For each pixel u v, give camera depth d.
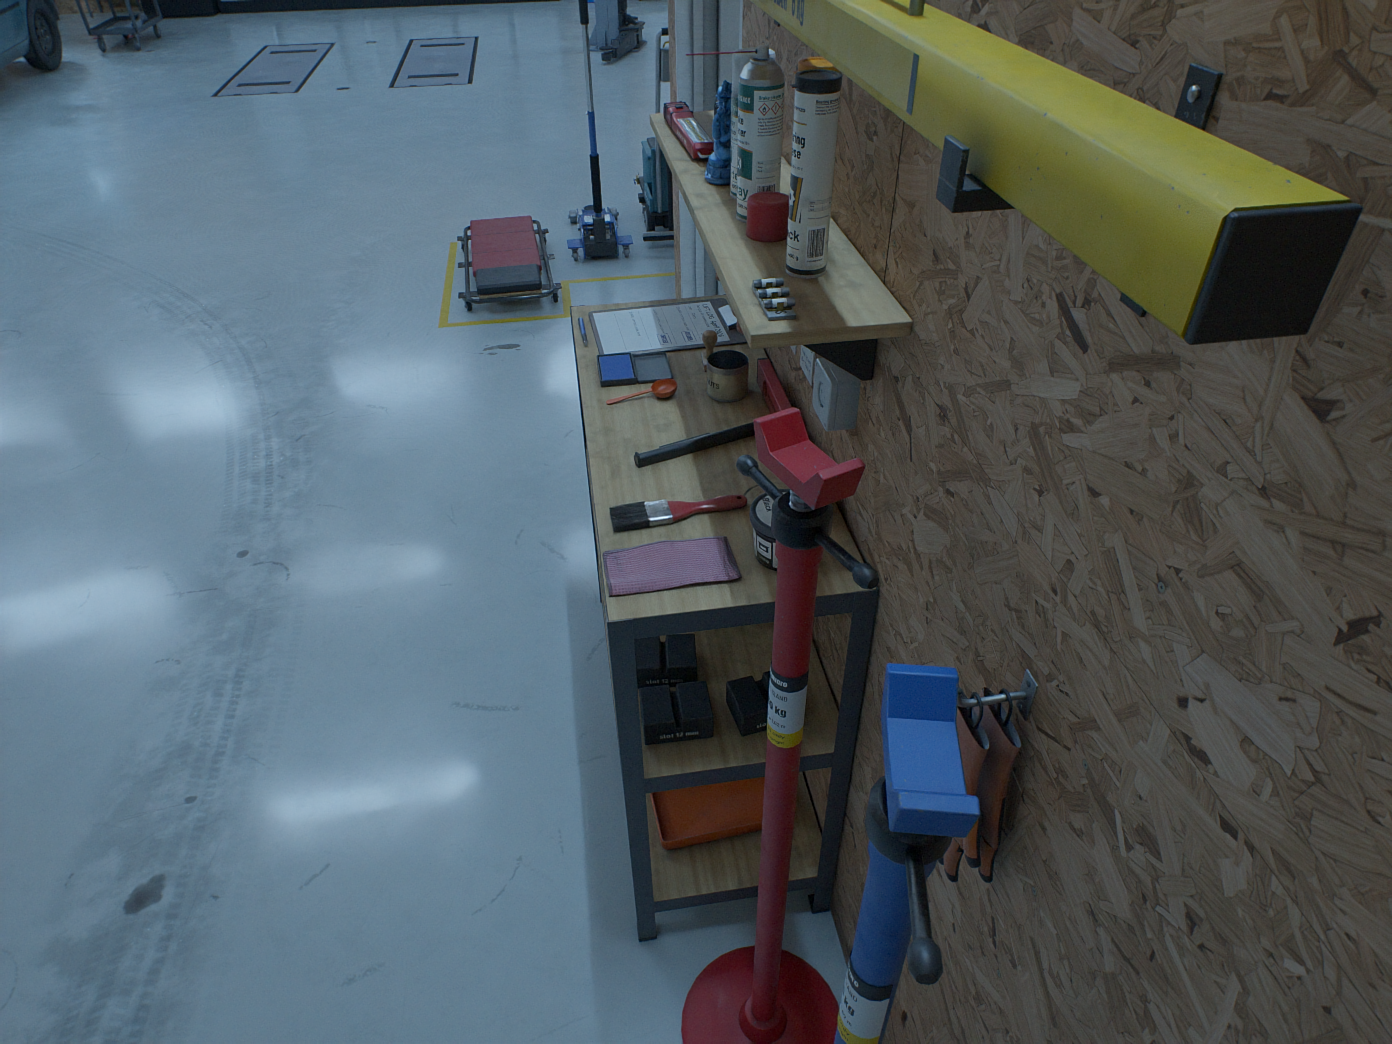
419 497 3.023
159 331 4.026
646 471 1.553
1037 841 0.905
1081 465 0.751
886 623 1.306
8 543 2.857
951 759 0.613
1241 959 0.619
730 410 1.708
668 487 1.516
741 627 1.776
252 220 5.120
